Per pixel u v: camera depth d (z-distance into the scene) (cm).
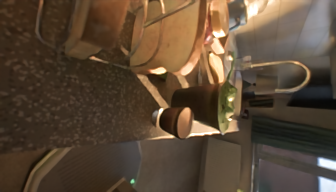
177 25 11.1
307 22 57.2
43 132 10.6
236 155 210.9
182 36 10.4
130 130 17.5
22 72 9.6
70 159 61.2
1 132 8.9
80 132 12.7
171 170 172.0
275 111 202.6
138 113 18.5
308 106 143.5
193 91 21.9
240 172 210.4
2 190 60.5
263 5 52.8
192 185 224.7
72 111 12.2
